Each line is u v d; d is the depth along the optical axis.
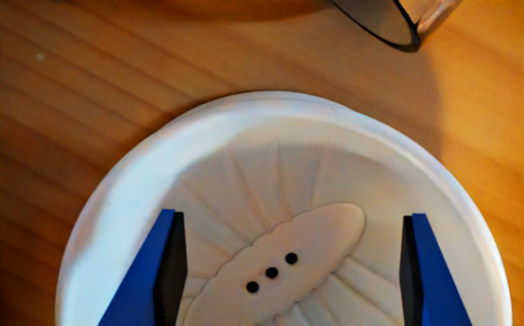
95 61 0.298
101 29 0.297
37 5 0.295
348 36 0.299
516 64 0.302
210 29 0.298
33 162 0.302
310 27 0.299
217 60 0.299
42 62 0.298
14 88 0.299
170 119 0.302
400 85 0.302
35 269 0.307
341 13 0.298
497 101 0.304
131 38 0.298
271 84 0.301
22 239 0.306
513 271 0.312
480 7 0.299
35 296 0.309
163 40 0.298
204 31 0.298
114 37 0.297
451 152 0.306
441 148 0.305
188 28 0.298
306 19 0.298
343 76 0.301
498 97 0.304
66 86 0.299
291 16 0.298
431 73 0.302
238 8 0.297
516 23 0.300
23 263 0.307
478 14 0.300
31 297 0.309
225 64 0.300
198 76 0.300
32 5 0.295
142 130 0.302
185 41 0.298
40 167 0.303
